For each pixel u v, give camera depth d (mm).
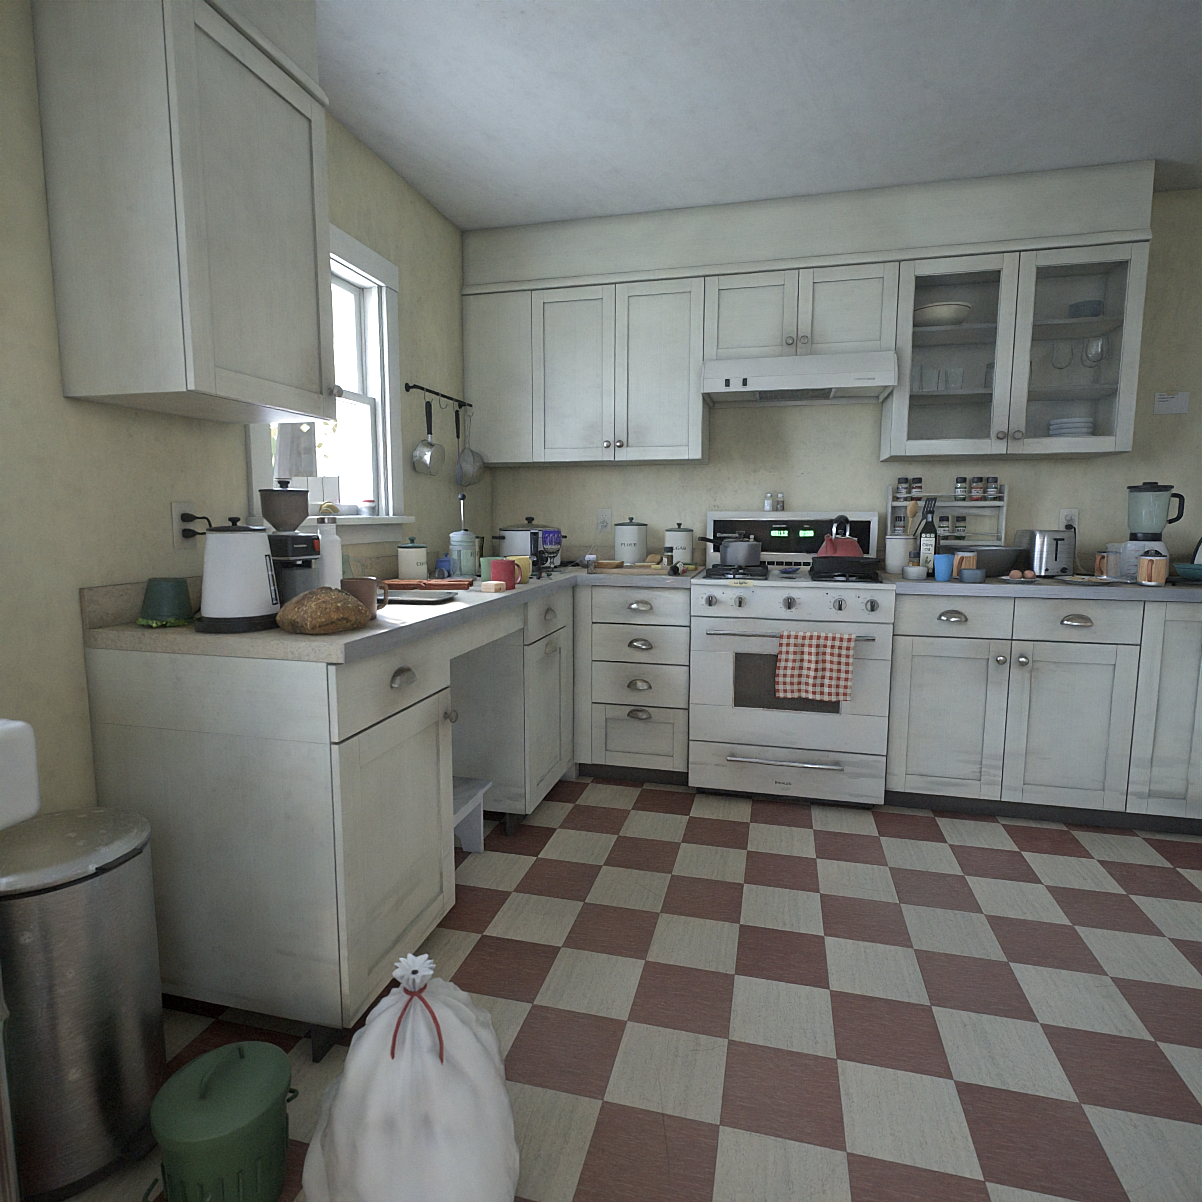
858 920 2034
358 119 2327
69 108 1388
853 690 2701
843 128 2374
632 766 3001
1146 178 2583
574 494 3572
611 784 3054
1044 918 2047
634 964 1833
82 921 1183
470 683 2528
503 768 2533
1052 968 1821
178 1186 1112
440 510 3122
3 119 1345
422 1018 1065
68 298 1439
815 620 2749
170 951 1567
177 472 1757
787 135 2419
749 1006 1677
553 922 2021
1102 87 2143
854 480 3239
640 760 2990
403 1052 1032
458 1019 1097
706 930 1984
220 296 1457
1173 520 2765
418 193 2853
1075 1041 1568
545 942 1926
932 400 2990
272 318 1607
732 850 2457
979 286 3011
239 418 1796
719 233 2966
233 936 1519
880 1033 1591
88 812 1348
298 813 1441
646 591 2902
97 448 1550
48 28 1380
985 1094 1424
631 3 1796
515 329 3214
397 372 2703
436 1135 1022
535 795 2579
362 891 1500
